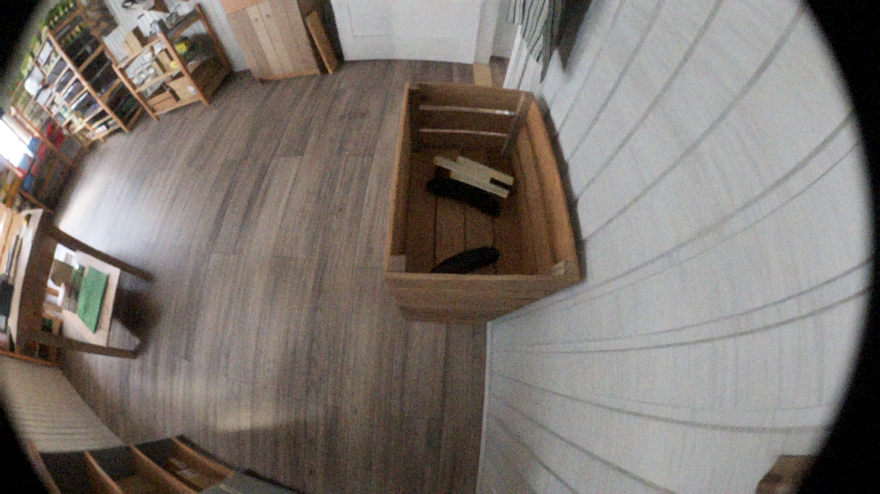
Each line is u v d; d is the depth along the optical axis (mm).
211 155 1426
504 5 1378
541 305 561
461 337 1023
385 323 1045
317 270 1129
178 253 1151
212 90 1659
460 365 980
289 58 1497
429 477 794
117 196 1348
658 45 181
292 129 1471
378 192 1280
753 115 86
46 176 1131
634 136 272
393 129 1445
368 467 808
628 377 245
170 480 412
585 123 388
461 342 1016
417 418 897
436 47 1621
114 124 1528
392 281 402
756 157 93
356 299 1082
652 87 213
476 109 1518
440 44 1594
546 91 540
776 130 66
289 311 1055
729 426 85
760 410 59
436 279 380
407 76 1657
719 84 115
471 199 649
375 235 1193
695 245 178
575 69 394
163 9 961
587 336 361
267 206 1257
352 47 1644
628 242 287
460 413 904
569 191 461
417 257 630
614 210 320
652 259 240
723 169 133
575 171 435
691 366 153
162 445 606
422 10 1355
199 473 611
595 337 338
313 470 787
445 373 968
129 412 738
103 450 279
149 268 1109
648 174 245
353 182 1304
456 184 651
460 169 641
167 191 1328
